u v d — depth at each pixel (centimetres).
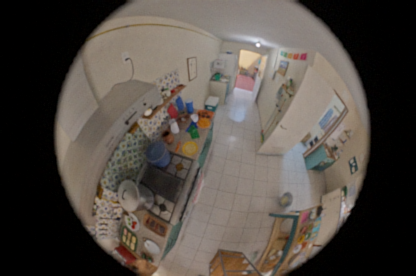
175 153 104.2
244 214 121.2
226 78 281.5
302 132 123.8
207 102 268.8
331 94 44.9
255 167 183.1
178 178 83.0
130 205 36.2
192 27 77.9
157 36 44.6
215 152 205.6
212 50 196.6
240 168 182.5
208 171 177.5
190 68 133.7
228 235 94.2
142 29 24.2
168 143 101.4
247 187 156.1
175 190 73.9
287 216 67.6
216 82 259.1
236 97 370.1
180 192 74.7
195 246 75.5
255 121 277.7
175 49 80.5
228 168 182.6
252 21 42.6
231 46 266.5
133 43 28.4
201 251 67.9
